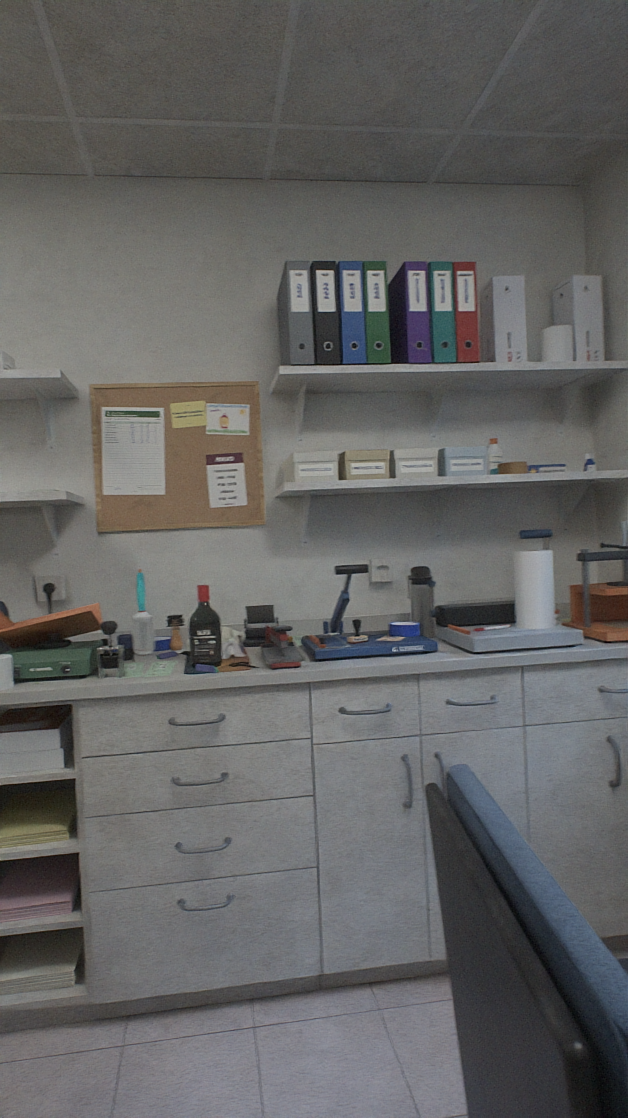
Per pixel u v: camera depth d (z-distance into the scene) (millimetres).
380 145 2093
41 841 1687
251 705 1693
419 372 2062
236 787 1690
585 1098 355
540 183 2371
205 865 1682
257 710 1695
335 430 2302
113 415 2196
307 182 2281
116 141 2007
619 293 2230
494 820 598
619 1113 359
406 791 1747
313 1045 1588
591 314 2249
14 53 1633
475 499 2370
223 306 2249
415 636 1944
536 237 2389
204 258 2239
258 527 2272
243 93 1819
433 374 2097
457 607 1980
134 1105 1442
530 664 1767
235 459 2249
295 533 2288
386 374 2067
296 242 2278
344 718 1724
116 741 1651
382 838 1740
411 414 2336
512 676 1782
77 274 2187
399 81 1801
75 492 2193
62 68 1692
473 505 2369
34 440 2175
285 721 1704
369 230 2310
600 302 2256
